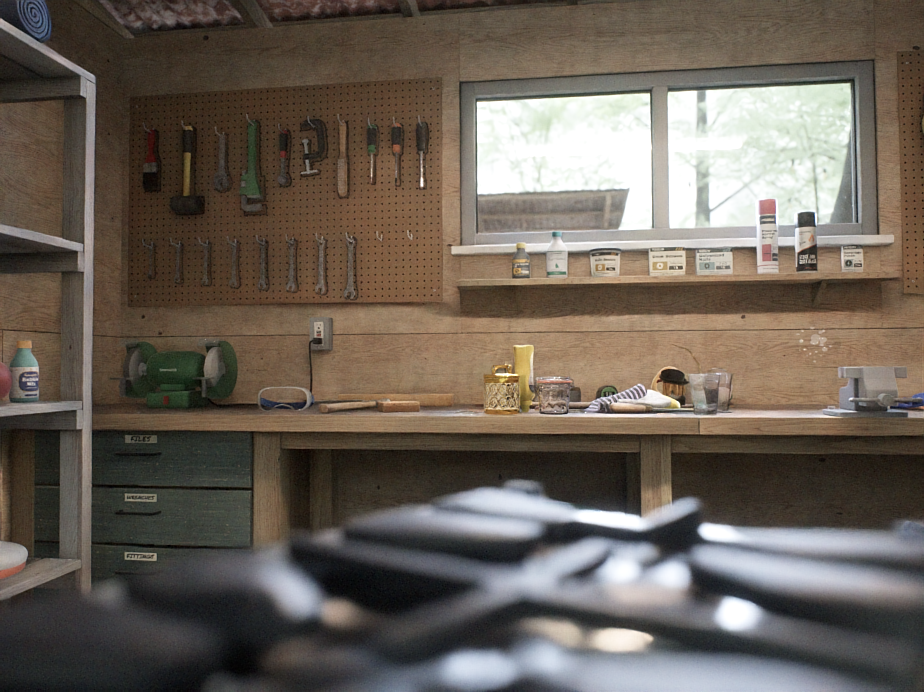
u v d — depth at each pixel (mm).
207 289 2723
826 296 2445
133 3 2826
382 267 2633
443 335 2620
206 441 2117
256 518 2101
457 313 2614
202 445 2118
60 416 1854
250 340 2719
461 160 2640
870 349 2422
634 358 2526
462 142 2641
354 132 2661
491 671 311
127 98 2813
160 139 2765
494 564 479
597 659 323
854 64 2464
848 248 2352
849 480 2420
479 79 2626
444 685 256
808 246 2346
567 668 226
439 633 264
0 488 2182
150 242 2759
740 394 2475
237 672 311
